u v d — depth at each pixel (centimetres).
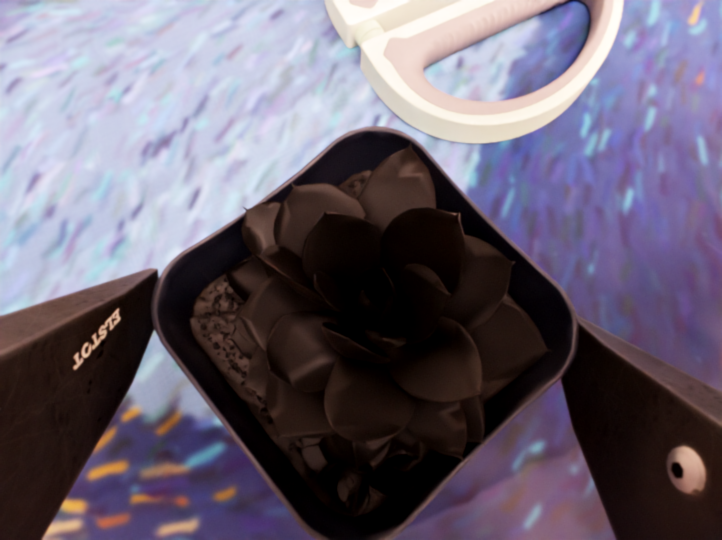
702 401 7.2
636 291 16.7
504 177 17.7
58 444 7.5
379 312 9.5
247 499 14.6
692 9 20.0
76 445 8.0
